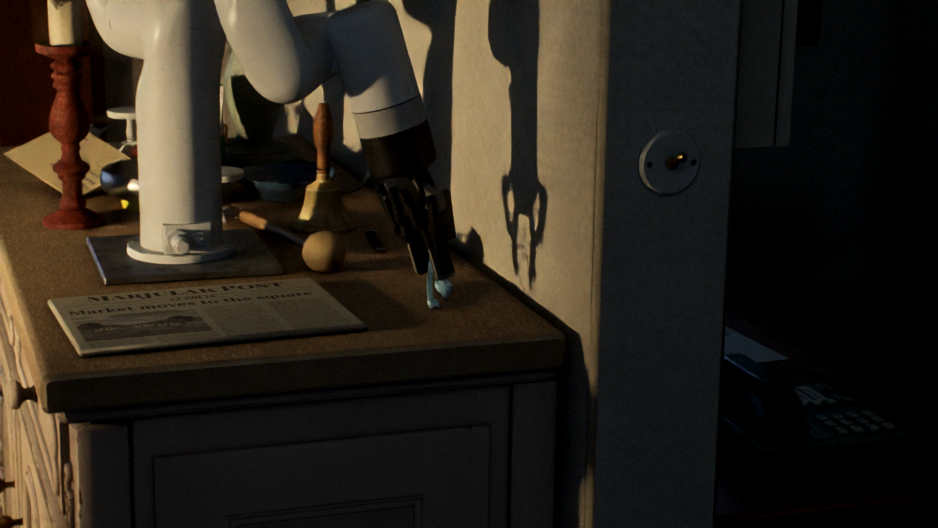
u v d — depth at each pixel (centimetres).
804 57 421.5
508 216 201.3
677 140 176.4
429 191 186.4
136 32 200.6
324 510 180.7
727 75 177.1
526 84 193.0
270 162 260.2
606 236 177.2
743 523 198.7
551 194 187.9
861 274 436.4
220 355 173.1
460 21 213.2
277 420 177.3
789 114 190.8
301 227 223.9
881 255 436.9
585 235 179.5
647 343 181.5
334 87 273.8
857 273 436.0
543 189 190.0
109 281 197.7
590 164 177.0
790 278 434.8
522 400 184.6
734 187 424.1
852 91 427.7
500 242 204.5
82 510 172.9
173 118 200.9
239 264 203.8
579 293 182.0
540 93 189.1
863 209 436.5
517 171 197.5
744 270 430.3
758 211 427.6
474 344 179.0
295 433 178.2
